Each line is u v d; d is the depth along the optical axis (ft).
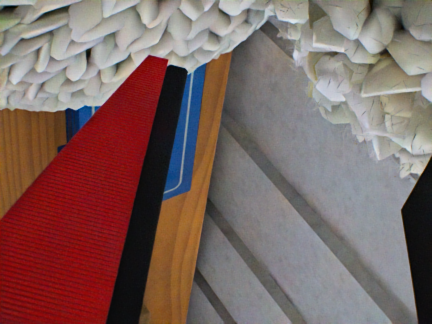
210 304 1.835
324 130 1.186
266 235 1.468
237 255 1.612
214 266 1.739
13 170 1.167
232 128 1.475
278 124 1.302
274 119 1.308
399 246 1.106
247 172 1.456
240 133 1.464
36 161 1.184
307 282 1.383
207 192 1.533
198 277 1.880
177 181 1.351
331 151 1.187
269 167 1.404
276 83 1.266
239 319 1.710
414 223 0.226
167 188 1.349
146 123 0.181
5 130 1.099
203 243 1.753
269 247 1.472
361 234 1.184
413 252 0.221
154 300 1.723
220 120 1.493
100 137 0.172
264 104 1.322
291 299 1.506
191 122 1.256
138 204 0.165
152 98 0.192
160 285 1.689
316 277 1.349
